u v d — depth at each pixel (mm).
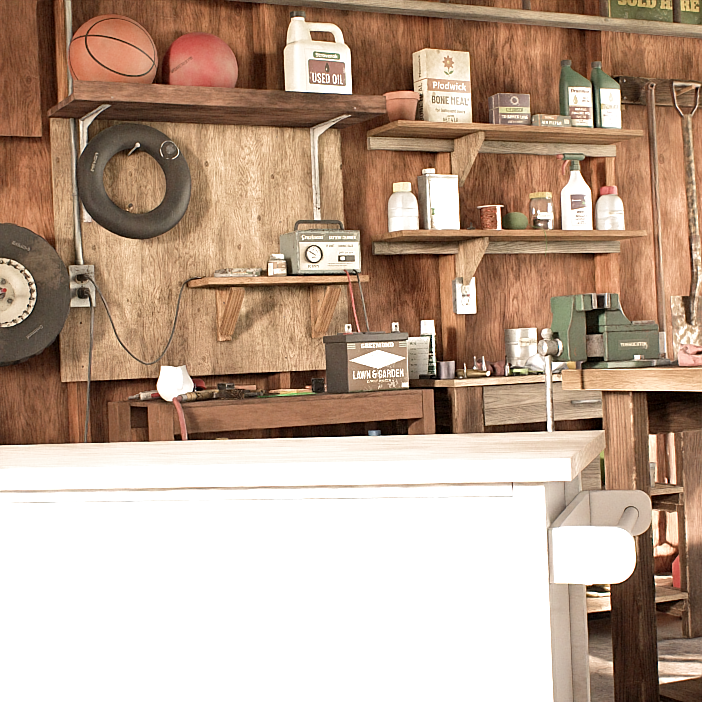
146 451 1654
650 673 2506
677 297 4645
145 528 1455
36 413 3832
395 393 3683
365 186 4300
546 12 4397
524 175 4563
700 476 4190
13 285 3637
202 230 3950
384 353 3715
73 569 1477
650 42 4805
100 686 1471
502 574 1357
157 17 4008
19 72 3729
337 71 3958
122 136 3781
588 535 1333
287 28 4191
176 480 1410
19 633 1495
